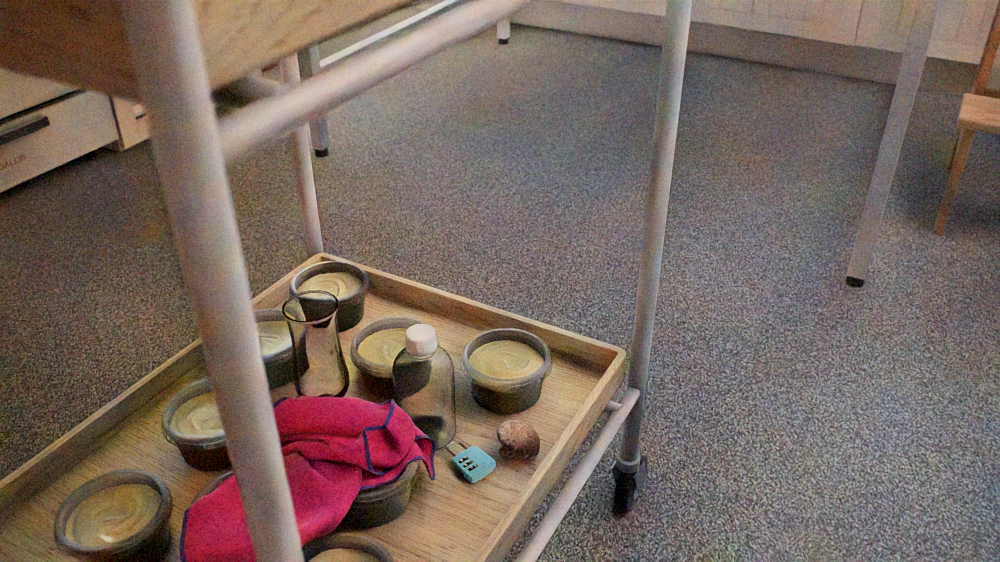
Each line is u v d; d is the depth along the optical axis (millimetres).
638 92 2361
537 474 792
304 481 730
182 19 261
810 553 1037
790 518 1084
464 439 874
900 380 1311
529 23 2895
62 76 314
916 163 1967
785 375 1324
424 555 751
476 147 2057
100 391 1304
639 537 1061
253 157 2020
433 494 811
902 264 1596
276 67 2564
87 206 1819
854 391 1291
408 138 2106
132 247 1671
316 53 1890
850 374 1325
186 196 289
